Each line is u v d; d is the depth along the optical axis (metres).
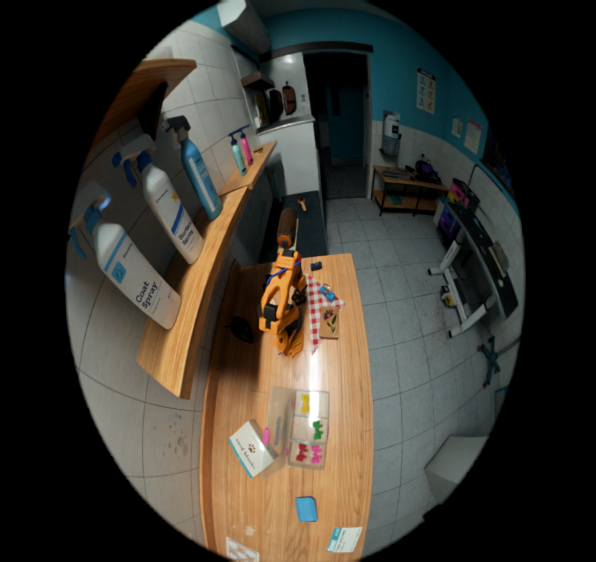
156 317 0.172
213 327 0.521
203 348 0.446
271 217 1.184
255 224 1.009
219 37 0.250
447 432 0.498
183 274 0.275
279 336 0.455
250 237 0.923
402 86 0.865
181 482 0.155
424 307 1.213
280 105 1.367
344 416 0.351
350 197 2.432
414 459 0.540
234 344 0.544
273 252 0.964
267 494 0.242
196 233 0.279
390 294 1.407
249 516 0.184
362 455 0.270
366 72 1.422
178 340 0.190
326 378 0.424
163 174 0.169
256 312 0.600
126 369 0.147
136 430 0.113
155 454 0.131
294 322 0.451
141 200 0.212
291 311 0.393
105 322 0.113
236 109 0.646
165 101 0.186
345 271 0.610
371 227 1.959
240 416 0.398
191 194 0.410
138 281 0.135
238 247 0.767
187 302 0.228
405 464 0.554
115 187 0.123
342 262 0.636
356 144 2.794
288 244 0.900
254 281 0.685
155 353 0.183
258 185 1.074
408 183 1.534
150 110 0.127
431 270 1.327
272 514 0.195
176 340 0.191
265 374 0.467
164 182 0.174
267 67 0.998
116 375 0.114
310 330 0.517
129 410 0.118
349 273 0.601
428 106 0.873
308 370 0.450
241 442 0.314
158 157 0.239
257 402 0.420
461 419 0.465
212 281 0.262
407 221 1.891
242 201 0.395
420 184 1.479
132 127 0.114
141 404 0.159
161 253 0.298
